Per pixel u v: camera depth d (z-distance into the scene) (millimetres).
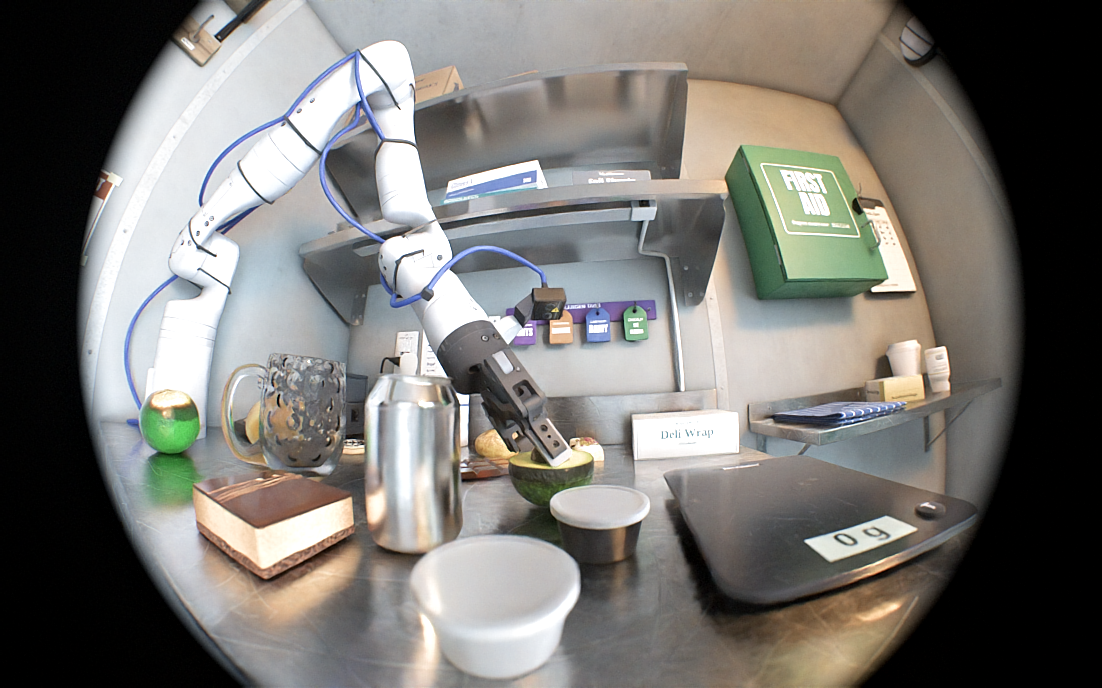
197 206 294
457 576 121
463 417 531
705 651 61
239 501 92
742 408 526
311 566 98
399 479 139
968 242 298
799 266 450
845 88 577
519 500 250
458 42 654
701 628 74
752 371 540
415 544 131
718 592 94
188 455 169
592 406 566
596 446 424
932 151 342
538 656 69
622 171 493
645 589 108
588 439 451
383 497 135
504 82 491
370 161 682
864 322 503
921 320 457
